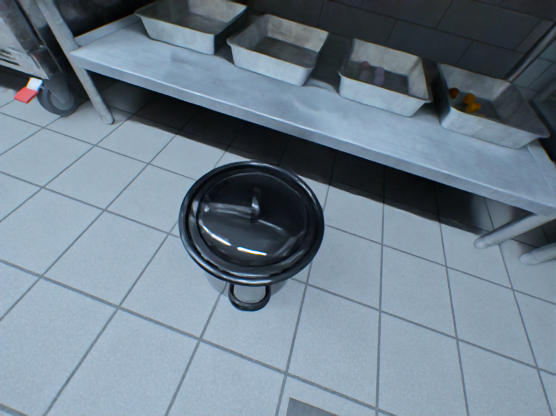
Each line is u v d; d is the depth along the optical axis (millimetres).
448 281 660
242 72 684
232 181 458
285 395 463
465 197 872
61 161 711
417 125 650
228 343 500
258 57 648
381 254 680
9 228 575
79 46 650
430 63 959
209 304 539
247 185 452
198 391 448
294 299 572
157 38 717
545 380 546
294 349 511
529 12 772
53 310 490
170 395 439
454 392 506
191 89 597
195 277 569
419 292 628
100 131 806
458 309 616
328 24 963
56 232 585
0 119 774
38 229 583
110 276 544
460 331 583
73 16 690
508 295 661
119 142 789
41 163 697
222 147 845
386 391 490
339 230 708
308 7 940
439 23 859
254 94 625
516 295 664
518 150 648
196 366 470
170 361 468
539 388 534
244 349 498
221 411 436
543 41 750
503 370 545
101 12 762
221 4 847
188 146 824
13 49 623
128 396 430
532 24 791
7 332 459
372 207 780
